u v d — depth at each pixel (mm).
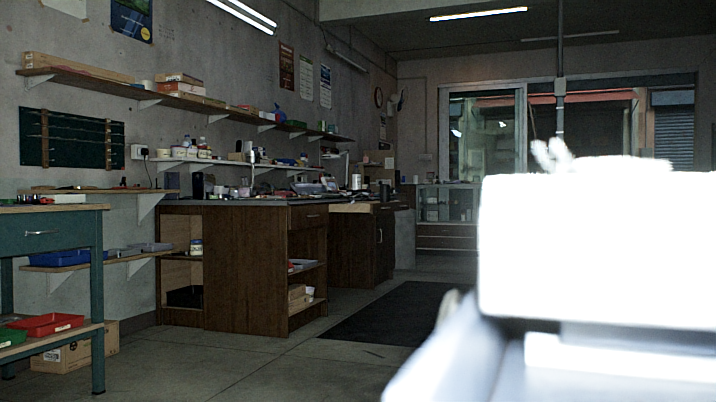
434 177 8491
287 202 3060
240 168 4345
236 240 3201
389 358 2731
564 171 246
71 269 2537
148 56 3356
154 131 3409
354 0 5635
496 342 364
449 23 6679
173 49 3576
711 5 6063
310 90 5584
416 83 8556
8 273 2439
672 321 217
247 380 2425
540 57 7921
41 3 2653
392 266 5046
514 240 237
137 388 2333
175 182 3411
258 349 2895
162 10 3475
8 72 2496
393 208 4005
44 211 1987
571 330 350
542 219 233
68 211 2099
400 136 8663
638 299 221
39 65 2540
